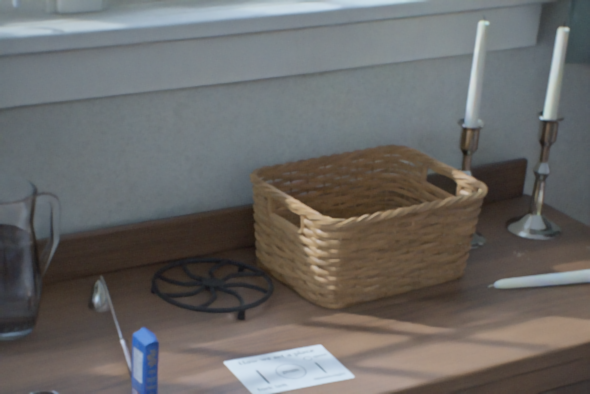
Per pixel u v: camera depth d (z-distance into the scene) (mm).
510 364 2057
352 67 2343
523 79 2581
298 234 2148
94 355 1976
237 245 2327
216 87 2236
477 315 2179
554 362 2106
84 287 2164
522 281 2272
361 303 2183
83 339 2016
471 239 2260
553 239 2466
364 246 2127
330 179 2332
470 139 2345
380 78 2404
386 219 2121
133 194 2231
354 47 2328
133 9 2141
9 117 2068
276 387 1931
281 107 2318
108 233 2185
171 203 2275
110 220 2227
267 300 2171
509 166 2590
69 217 2185
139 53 2120
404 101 2452
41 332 2025
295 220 2313
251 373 1961
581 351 2129
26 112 2079
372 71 2389
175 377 1938
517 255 2395
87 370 1937
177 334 2050
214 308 2086
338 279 2127
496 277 2309
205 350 2013
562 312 2211
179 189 2273
